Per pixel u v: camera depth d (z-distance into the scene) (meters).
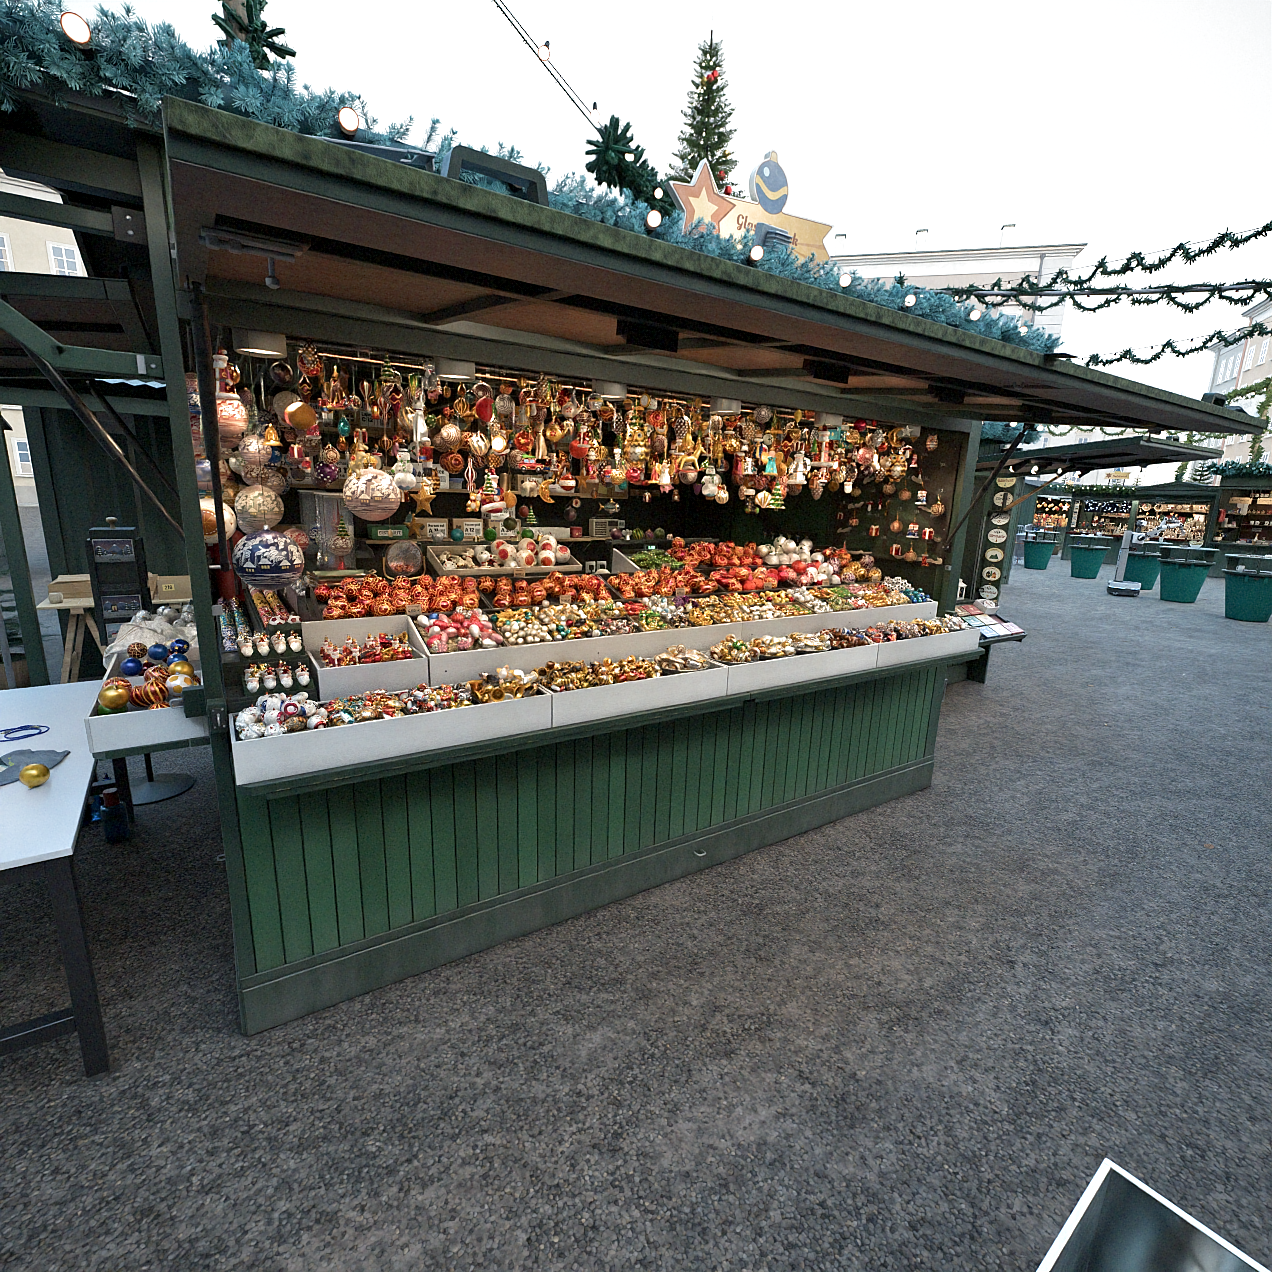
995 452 5.701
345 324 1.714
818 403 2.715
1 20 1.150
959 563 3.544
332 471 2.014
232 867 1.837
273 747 1.605
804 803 3.218
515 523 2.794
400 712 1.822
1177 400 1.931
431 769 2.110
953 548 3.486
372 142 1.513
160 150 1.451
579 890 2.536
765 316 1.091
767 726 2.964
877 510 3.910
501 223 0.788
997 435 5.329
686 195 2.454
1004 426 5.213
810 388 2.542
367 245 0.875
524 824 2.350
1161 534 18.937
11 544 4.027
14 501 4.002
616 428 2.649
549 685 2.084
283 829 1.895
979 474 5.338
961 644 3.268
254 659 1.876
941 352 1.300
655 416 2.339
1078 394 1.740
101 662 5.374
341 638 2.116
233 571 3.194
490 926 2.343
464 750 1.864
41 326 1.871
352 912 2.063
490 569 2.638
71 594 4.756
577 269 0.891
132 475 1.676
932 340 1.274
